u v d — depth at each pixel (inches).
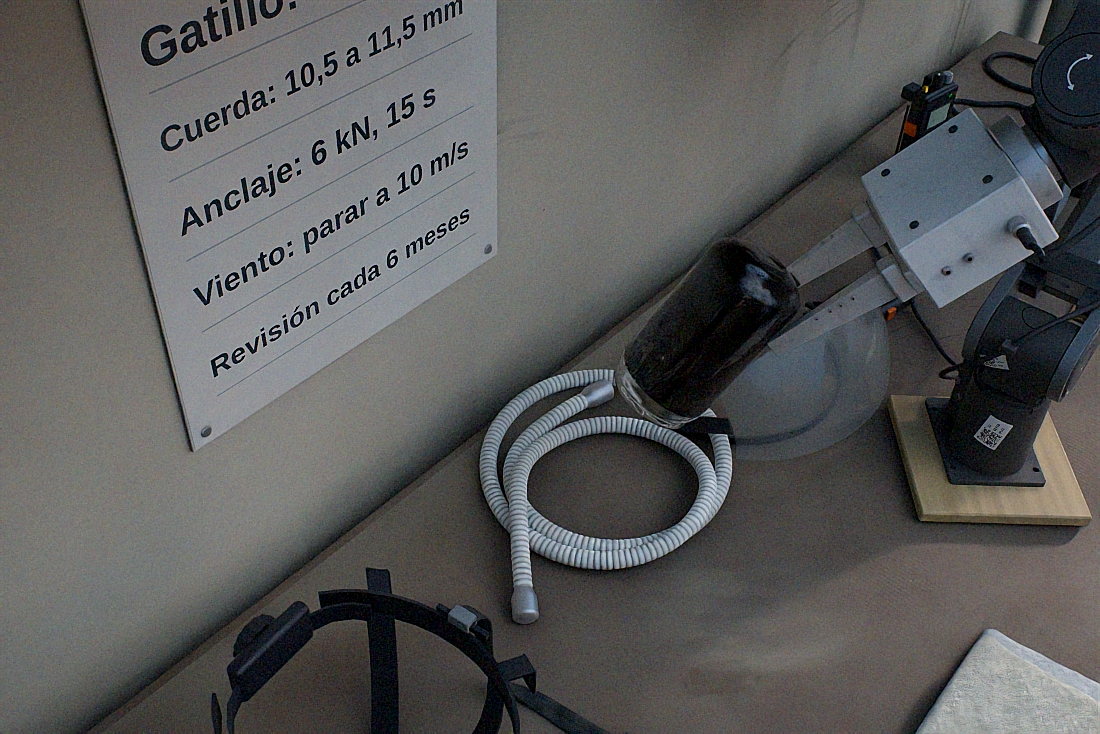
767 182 52.41
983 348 36.88
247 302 30.47
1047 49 26.82
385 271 34.25
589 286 44.34
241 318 30.57
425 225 34.70
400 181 32.91
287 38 27.45
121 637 33.02
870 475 40.24
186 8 24.97
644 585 36.59
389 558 37.08
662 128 43.08
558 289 42.68
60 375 27.13
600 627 35.41
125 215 26.45
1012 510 38.54
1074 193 52.79
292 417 34.35
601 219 42.73
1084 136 27.05
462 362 40.01
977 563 37.58
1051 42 26.80
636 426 40.88
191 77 25.89
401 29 30.19
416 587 36.30
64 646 31.41
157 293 28.00
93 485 29.52
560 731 32.84
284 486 35.58
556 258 41.58
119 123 25.02
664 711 33.39
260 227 29.59
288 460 35.14
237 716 32.90
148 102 25.33
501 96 34.92
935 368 44.31
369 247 33.20
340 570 36.69
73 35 23.45
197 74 25.97
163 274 27.87
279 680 33.78
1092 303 35.89
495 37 33.19
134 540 31.60
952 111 57.84
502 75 34.50
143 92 25.12
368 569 31.20
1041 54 26.87
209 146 27.16
